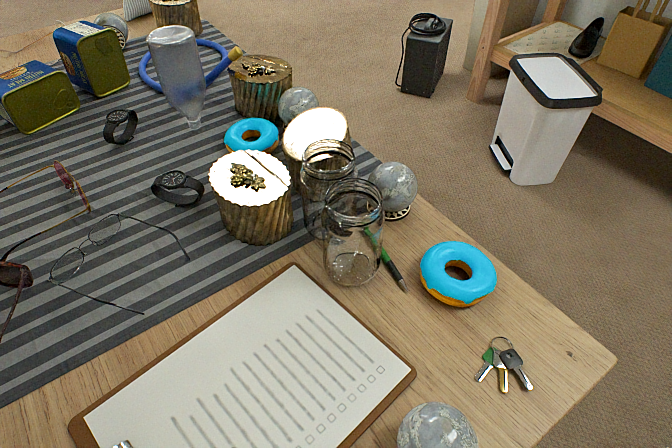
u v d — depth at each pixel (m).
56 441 0.457
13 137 0.815
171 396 0.485
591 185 1.831
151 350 0.527
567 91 1.571
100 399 0.484
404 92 2.307
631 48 1.802
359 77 2.428
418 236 0.650
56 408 0.480
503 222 1.688
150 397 0.484
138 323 0.551
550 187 1.822
